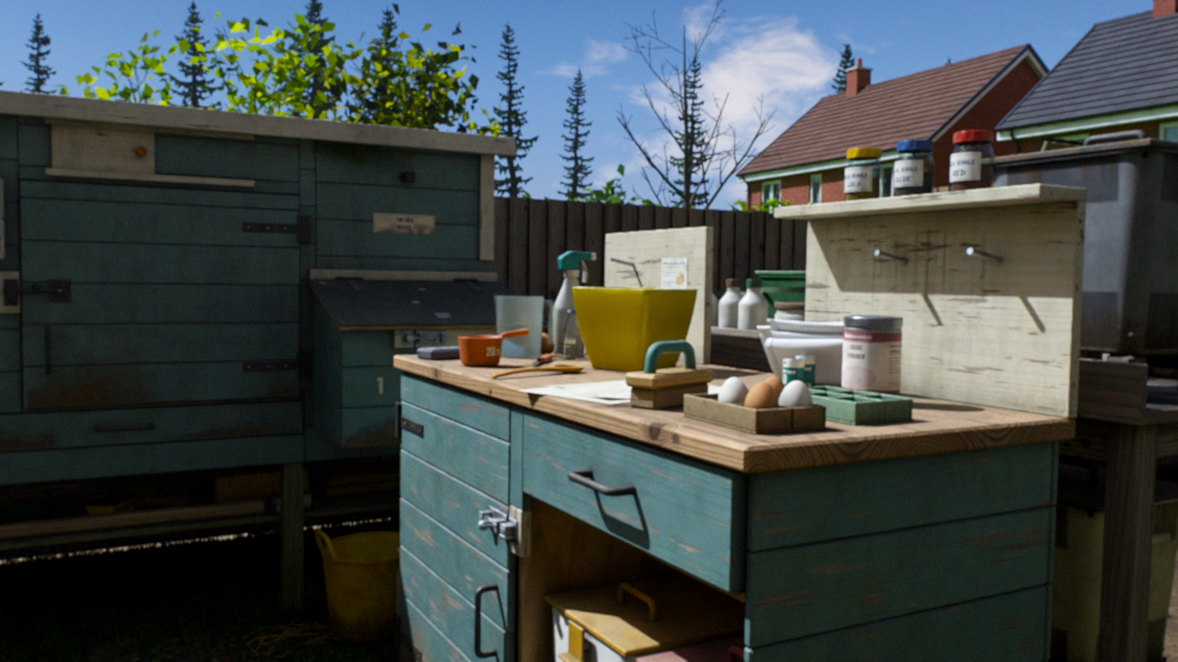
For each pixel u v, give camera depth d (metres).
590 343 1.897
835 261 1.696
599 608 1.574
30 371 2.508
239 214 2.738
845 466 1.134
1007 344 1.385
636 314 1.809
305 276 2.855
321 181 2.864
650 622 1.514
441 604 1.940
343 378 2.555
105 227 2.574
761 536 1.078
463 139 3.009
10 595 3.020
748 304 2.273
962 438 1.201
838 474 1.130
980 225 1.424
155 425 2.674
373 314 2.620
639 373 1.334
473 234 3.106
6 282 2.469
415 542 2.084
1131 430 1.427
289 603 2.899
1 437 2.497
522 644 1.637
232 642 2.673
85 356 2.568
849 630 1.153
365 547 2.891
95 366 2.581
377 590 2.624
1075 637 1.593
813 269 1.746
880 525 1.168
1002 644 1.292
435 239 3.044
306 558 3.449
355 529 3.830
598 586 1.704
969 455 1.239
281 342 2.814
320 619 2.854
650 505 1.229
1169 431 1.480
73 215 2.536
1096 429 1.486
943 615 1.232
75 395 2.561
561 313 2.266
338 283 2.825
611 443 1.317
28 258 2.492
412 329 2.622
